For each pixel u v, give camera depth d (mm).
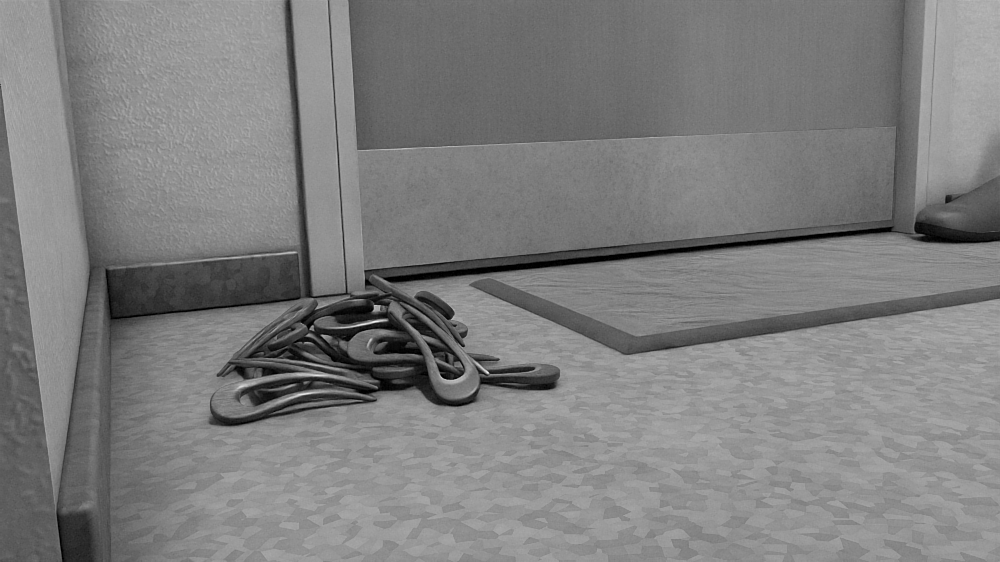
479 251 1127
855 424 567
